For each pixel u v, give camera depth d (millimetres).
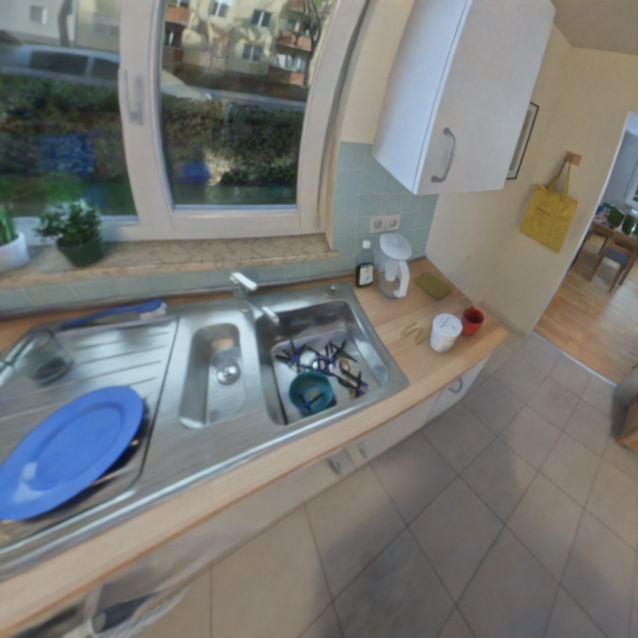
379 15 601
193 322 262
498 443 711
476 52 534
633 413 779
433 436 694
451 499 385
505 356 1408
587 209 1447
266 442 155
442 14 534
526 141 1478
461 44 494
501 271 1875
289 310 515
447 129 551
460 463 568
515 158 1447
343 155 682
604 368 1337
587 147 1476
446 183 616
